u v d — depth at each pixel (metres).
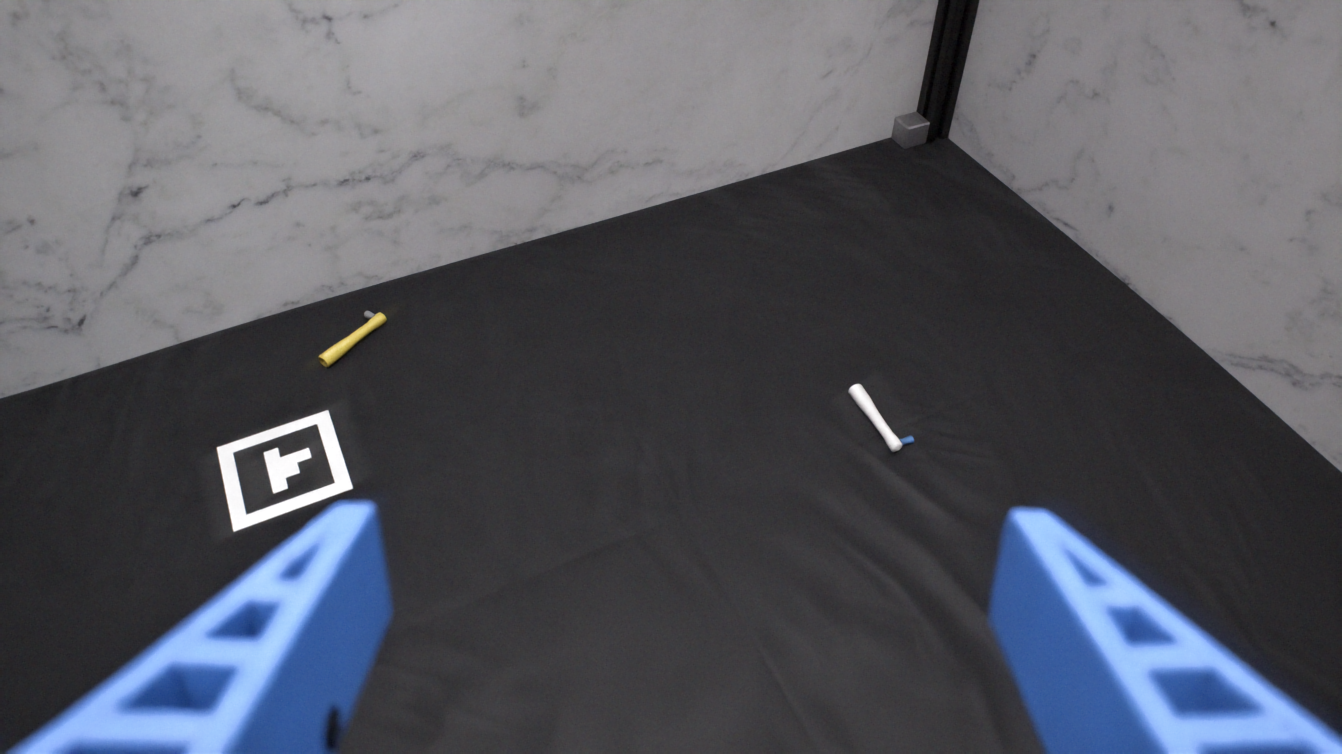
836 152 1.001
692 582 0.638
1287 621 0.621
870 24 0.903
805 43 0.882
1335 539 0.667
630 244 0.890
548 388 0.760
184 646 0.079
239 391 0.753
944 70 0.950
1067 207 0.896
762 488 0.693
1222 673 0.079
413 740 0.560
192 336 0.792
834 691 0.586
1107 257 0.870
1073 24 0.810
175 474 0.694
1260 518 0.680
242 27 0.641
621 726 0.569
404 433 0.725
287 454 0.709
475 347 0.791
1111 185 0.836
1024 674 0.100
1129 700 0.077
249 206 0.737
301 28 0.662
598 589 0.633
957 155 1.002
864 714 0.576
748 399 0.755
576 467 0.704
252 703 0.073
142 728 0.070
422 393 0.754
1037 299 0.843
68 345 0.741
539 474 0.699
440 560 0.647
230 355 0.781
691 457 0.712
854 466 0.709
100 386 0.755
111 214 0.686
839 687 0.588
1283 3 0.631
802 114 0.942
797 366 0.781
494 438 0.723
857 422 0.739
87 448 0.710
